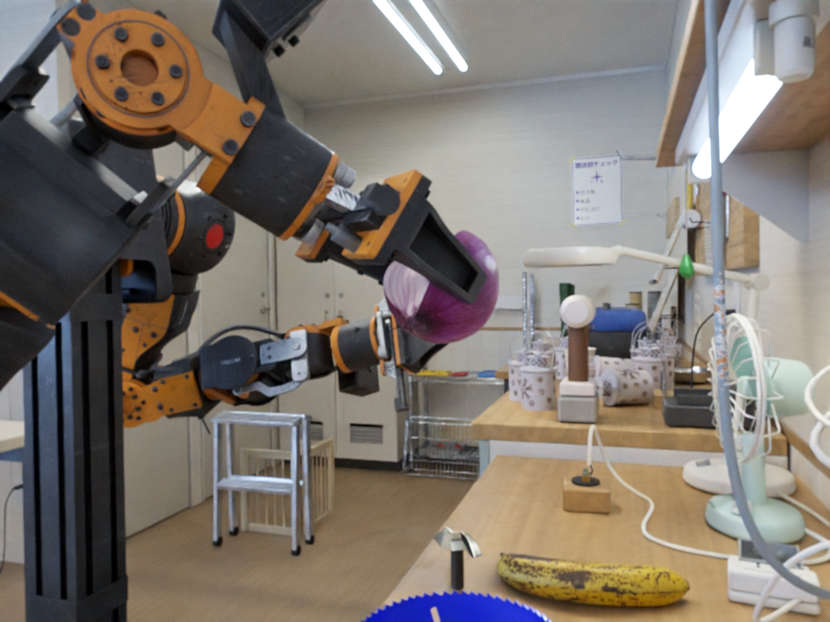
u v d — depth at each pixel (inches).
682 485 37.29
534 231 161.67
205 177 12.77
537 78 160.36
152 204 12.73
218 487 110.40
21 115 12.01
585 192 157.70
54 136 12.48
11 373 13.45
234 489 109.49
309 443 111.01
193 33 130.28
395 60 146.80
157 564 104.12
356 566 102.29
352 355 29.35
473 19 125.38
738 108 21.02
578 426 44.45
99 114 11.61
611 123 155.70
